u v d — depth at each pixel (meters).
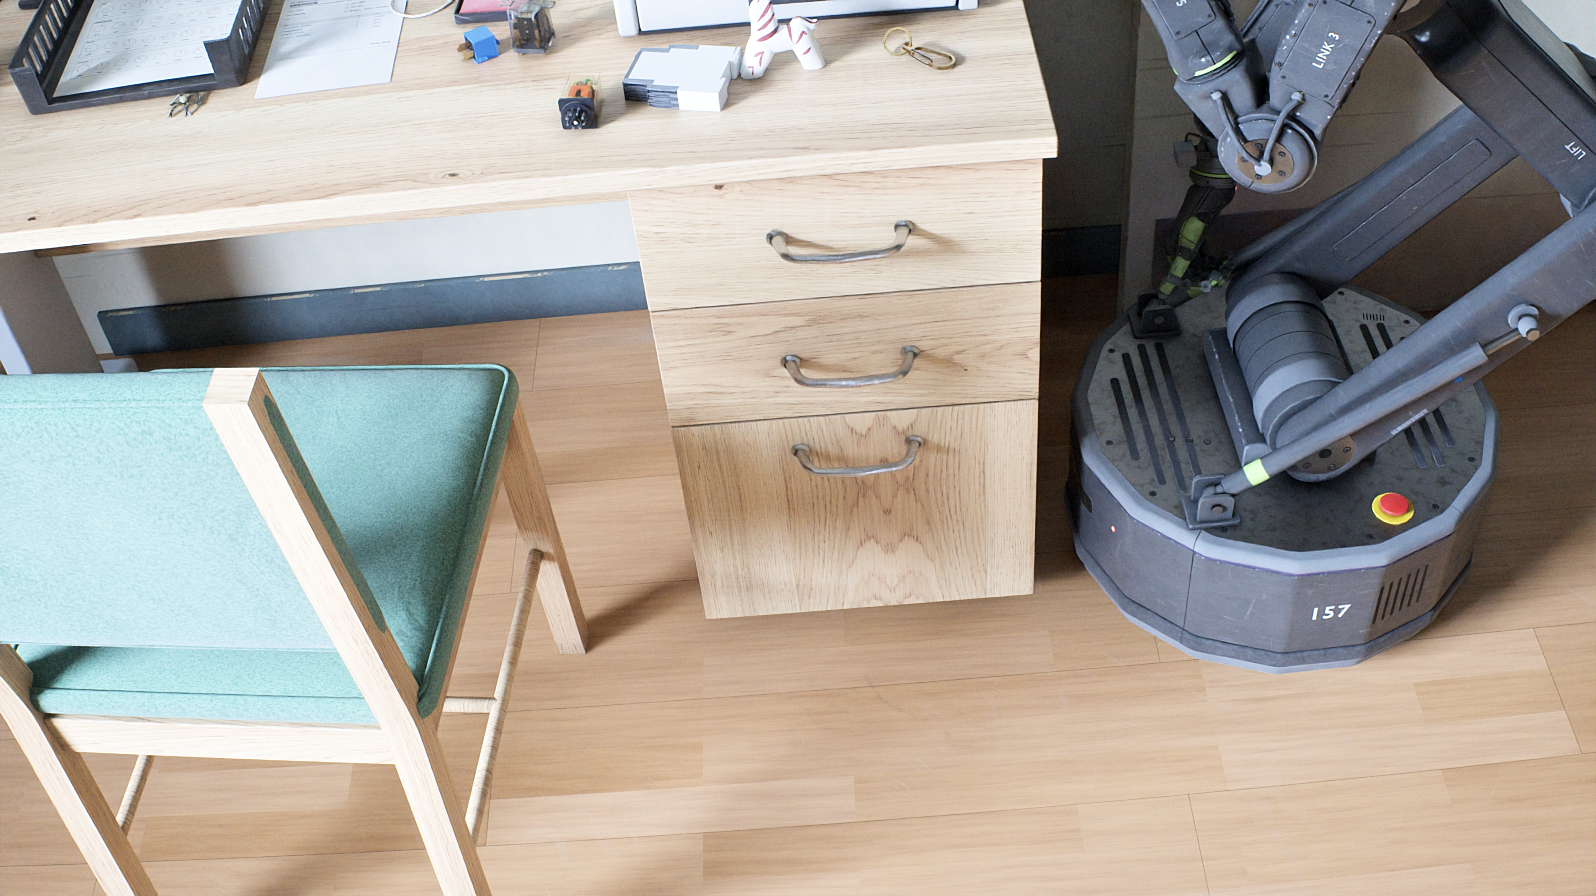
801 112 1.712
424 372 1.865
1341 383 1.892
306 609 1.422
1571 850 1.889
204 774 2.089
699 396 1.905
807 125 1.695
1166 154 2.312
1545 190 2.378
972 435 1.968
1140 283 2.473
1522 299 1.784
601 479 2.408
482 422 1.808
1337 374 1.941
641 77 1.736
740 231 1.745
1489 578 2.179
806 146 1.670
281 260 2.566
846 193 1.718
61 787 1.669
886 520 2.062
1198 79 1.532
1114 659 2.132
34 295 2.296
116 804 2.062
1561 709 2.027
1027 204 1.737
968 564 2.126
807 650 2.173
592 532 2.338
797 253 1.769
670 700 2.131
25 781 2.093
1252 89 1.525
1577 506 2.254
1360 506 1.950
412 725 1.557
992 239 1.768
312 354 2.639
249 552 1.350
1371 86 2.244
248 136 1.756
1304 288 2.051
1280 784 1.985
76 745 1.643
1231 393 2.037
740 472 1.993
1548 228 2.427
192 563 1.368
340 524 1.711
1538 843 1.900
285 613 1.427
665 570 2.282
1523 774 1.967
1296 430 1.911
